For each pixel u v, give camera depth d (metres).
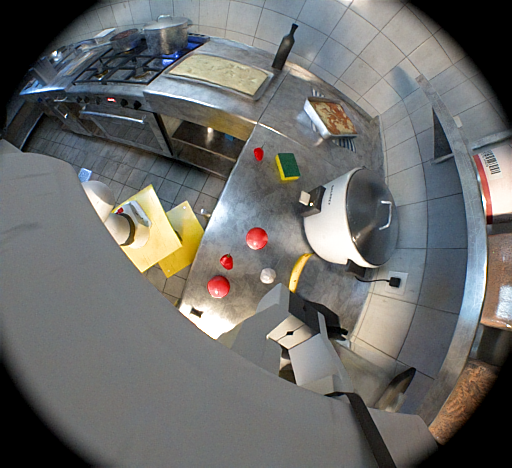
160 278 1.201
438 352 0.172
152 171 1.221
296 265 0.505
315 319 0.058
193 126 0.897
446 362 0.071
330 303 0.560
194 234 1.287
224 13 0.314
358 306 0.523
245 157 0.506
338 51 0.410
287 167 0.507
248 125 0.552
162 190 1.243
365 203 0.337
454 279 0.212
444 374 0.064
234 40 0.499
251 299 0.485
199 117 0.581
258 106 0.534
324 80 0.629
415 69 0.256
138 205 0.567
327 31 0.320
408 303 0.338
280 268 0.514
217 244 0.469
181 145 1.066
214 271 0.462
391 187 0.549
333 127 0.563
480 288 0.067
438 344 0.184
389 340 0.341
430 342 0.210
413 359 0.230
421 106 0.348
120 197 1.132
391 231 0.365
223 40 0.495
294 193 0.543
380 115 0.662
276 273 0.510
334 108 0.591
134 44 0.353
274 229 0.516
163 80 0.434
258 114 0.531
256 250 0.498
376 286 0.495
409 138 0.449
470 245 0.096
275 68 0.584
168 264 1.217
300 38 0.412
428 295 0.280
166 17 0.263
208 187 1.348
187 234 1.272
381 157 0.619
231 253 0.478
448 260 0.246
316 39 0.389
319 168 0.582
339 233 0.359
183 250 1.257
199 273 0.451
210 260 0.461
